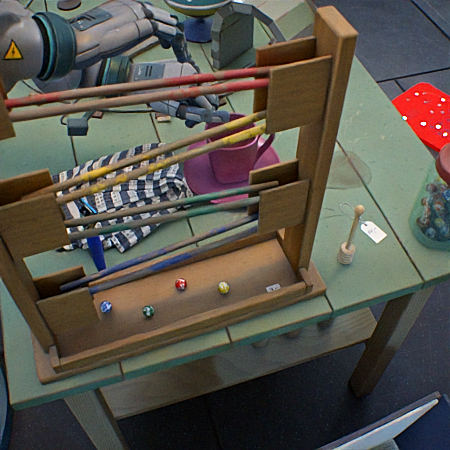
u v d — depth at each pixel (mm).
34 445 1197
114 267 627
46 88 714
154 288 716
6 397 1216
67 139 907
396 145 899
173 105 715
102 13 541
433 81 1994
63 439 1206
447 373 1301
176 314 693
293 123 512
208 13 1000
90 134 914
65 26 505
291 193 594
